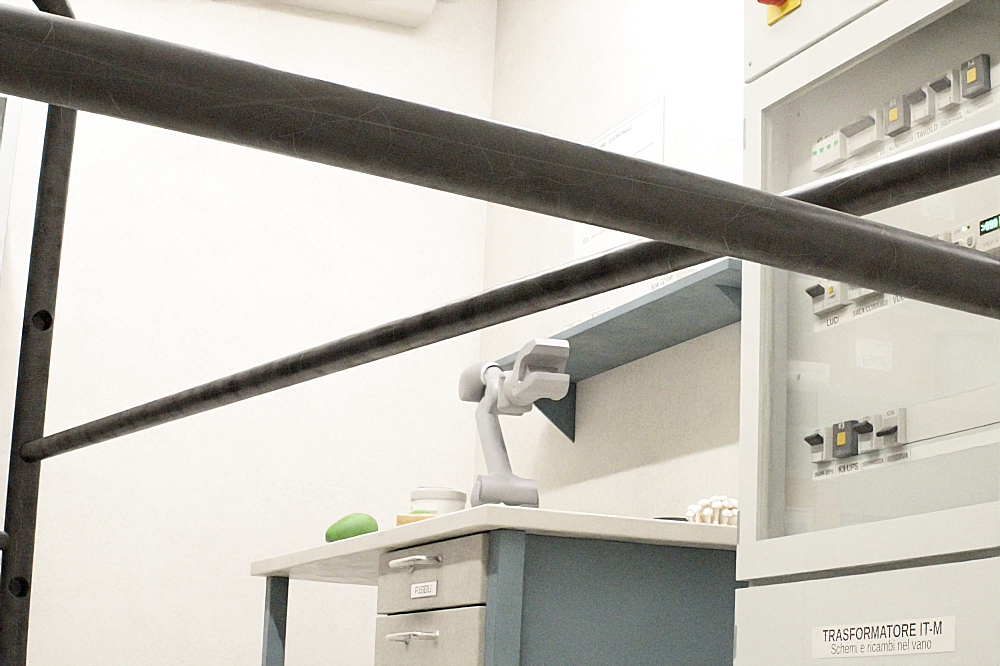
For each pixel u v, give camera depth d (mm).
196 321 4047
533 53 4229
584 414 3697
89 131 4029
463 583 2536
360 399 4167
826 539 2177
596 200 415
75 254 3963
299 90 374
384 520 4133
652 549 2592
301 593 4021
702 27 3409
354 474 4126
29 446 1506
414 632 2601
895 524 2042
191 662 3890
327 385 4142
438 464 4212
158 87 356
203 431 4004
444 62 4422
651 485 3370
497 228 4304
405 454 4185
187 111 362
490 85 4460
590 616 2533
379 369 4200
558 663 2500
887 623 2027
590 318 3390
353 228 4242
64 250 3955
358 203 4259
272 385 1103
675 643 2577
